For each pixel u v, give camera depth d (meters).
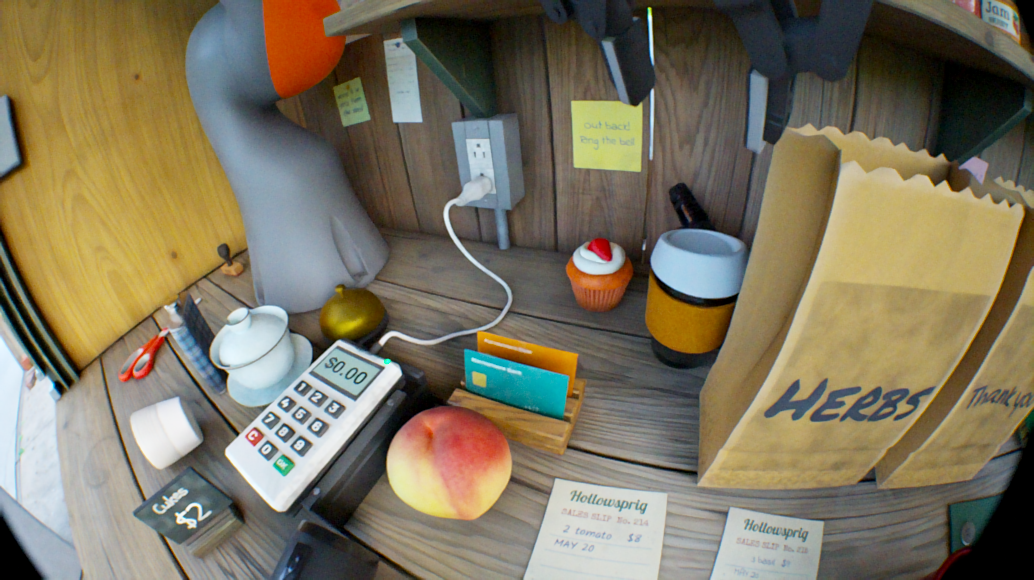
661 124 0.363
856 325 0.101
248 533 0.167
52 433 0.700
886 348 0.097
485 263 0.498
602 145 0.406
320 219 0.427
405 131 0.524
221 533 0.153
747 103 0.093
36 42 0.149
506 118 0.406
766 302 0.173
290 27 0.309
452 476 0.168
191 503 0.147
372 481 0.217
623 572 0.146
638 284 0.413
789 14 0.068
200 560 0.130
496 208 0.459
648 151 0.385
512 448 0.247
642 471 0.211
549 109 0.419
